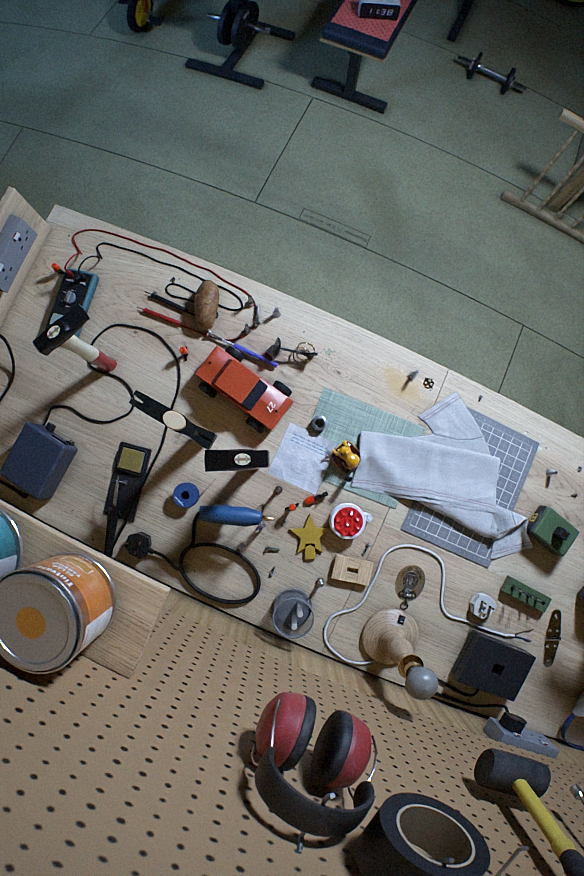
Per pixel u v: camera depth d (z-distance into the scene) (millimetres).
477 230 2090
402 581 1133
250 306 1162
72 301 1123
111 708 518
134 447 1132
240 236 2087
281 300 1162
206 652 799
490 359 2065
